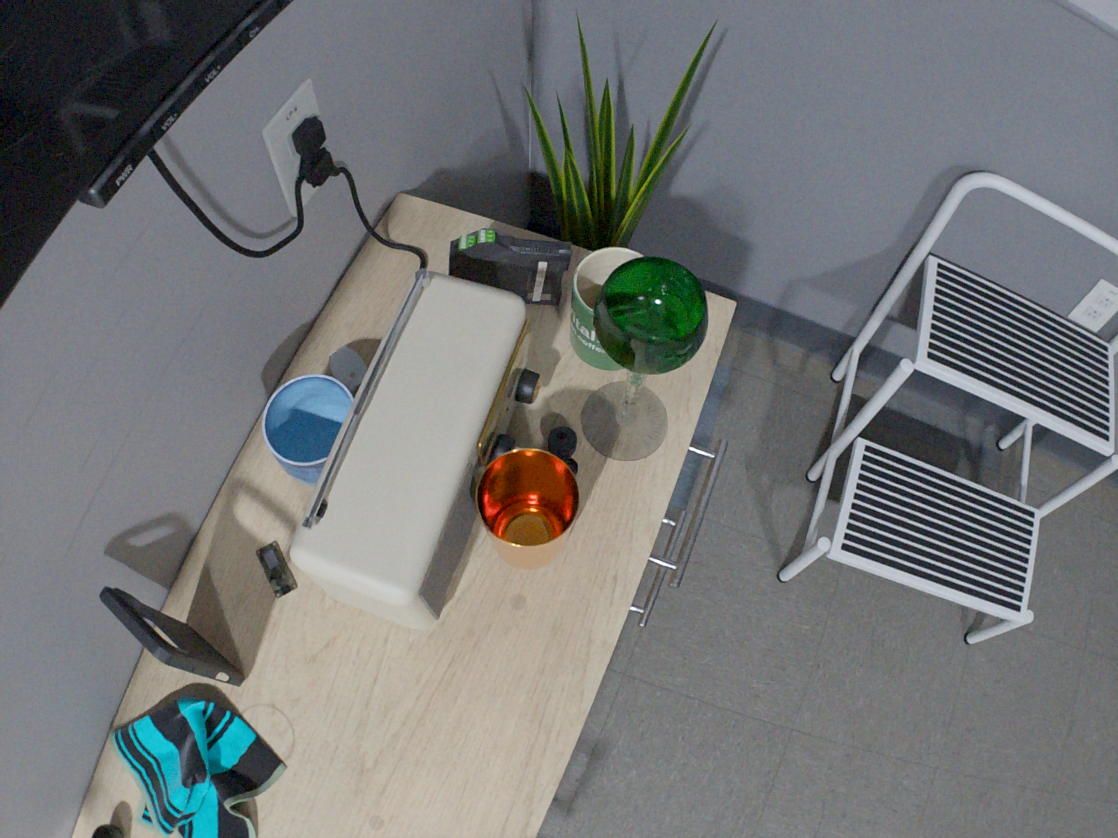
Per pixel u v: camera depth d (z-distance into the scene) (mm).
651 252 1399
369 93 687
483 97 976
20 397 387
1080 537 1311
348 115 668
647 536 682
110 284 444
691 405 740
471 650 633
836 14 815
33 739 458
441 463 551
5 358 364
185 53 334
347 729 597
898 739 1147
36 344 389
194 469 632
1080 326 1062
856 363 1317
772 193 1147
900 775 1118
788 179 1106
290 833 552
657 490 701
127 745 556
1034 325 998
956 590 1046
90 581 512
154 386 535
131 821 537
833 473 1361
